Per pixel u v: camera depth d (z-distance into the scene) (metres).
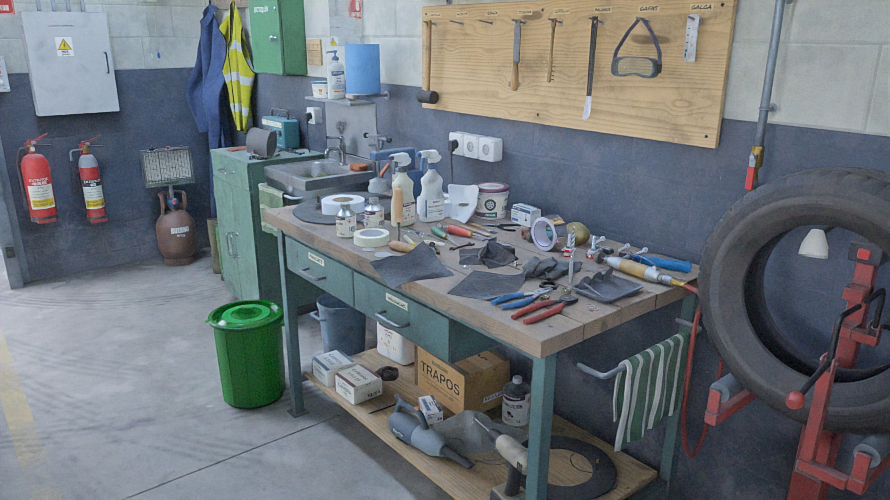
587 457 2.127
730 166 1.762
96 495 2.219
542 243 2.012
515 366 2.633
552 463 2.106
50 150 4.039
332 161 3.360
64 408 2.738
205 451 2.466
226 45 4.007
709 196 1.828
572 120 2.122
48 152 4.035
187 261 4.476
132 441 2.521
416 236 2.133
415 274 1.778
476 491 1.974
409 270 1.817
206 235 4.823
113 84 4.069
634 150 1.992
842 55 1.495
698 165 1.835
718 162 1.787
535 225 2.004
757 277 1.498
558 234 1.949
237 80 4.007
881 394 1.227
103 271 4.343
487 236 2.142
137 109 4.301
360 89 2.786
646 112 1.902
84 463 2.385
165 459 2.416
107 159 4.262
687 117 1.804
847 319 1.470
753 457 1.881
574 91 2.092
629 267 1.779
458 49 2.481
